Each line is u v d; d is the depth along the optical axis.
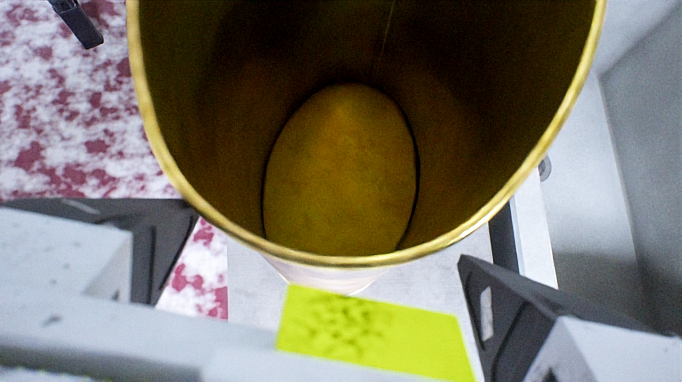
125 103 0.474
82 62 0.486
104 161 0.454
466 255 0.165
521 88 0.224
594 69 0.852
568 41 0.181
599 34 0.161
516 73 0.239
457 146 0.333
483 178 0.208
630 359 0.094
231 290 0.424
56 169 0.449
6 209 0.091
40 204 0.106
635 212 0.759
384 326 0.069
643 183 0.740
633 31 0.748
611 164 0.804
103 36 0.497
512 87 0.239
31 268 0.079
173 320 0.074
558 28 0.197
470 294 0.154
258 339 0.075
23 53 0.485
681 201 0.663
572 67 0.164
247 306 0.420
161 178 0.452
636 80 0.754
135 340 0.069
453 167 0.327
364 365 0.062
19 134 0.458
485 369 0.131
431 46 0.377
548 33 0.207
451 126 0.358
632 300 0.735
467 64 0.323
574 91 0.153
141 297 0.113
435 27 0.360
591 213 0.781
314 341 0.063
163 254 0.121
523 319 0.118
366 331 0.068
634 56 0.758
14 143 0.455
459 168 0.304
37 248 0.083
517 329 0.120
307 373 0.058
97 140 0.460
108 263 0.084
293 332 0.064
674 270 0.677
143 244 0.105
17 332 0.066
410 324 0.071
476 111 0.301
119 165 0.454
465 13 0.314
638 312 0.729
